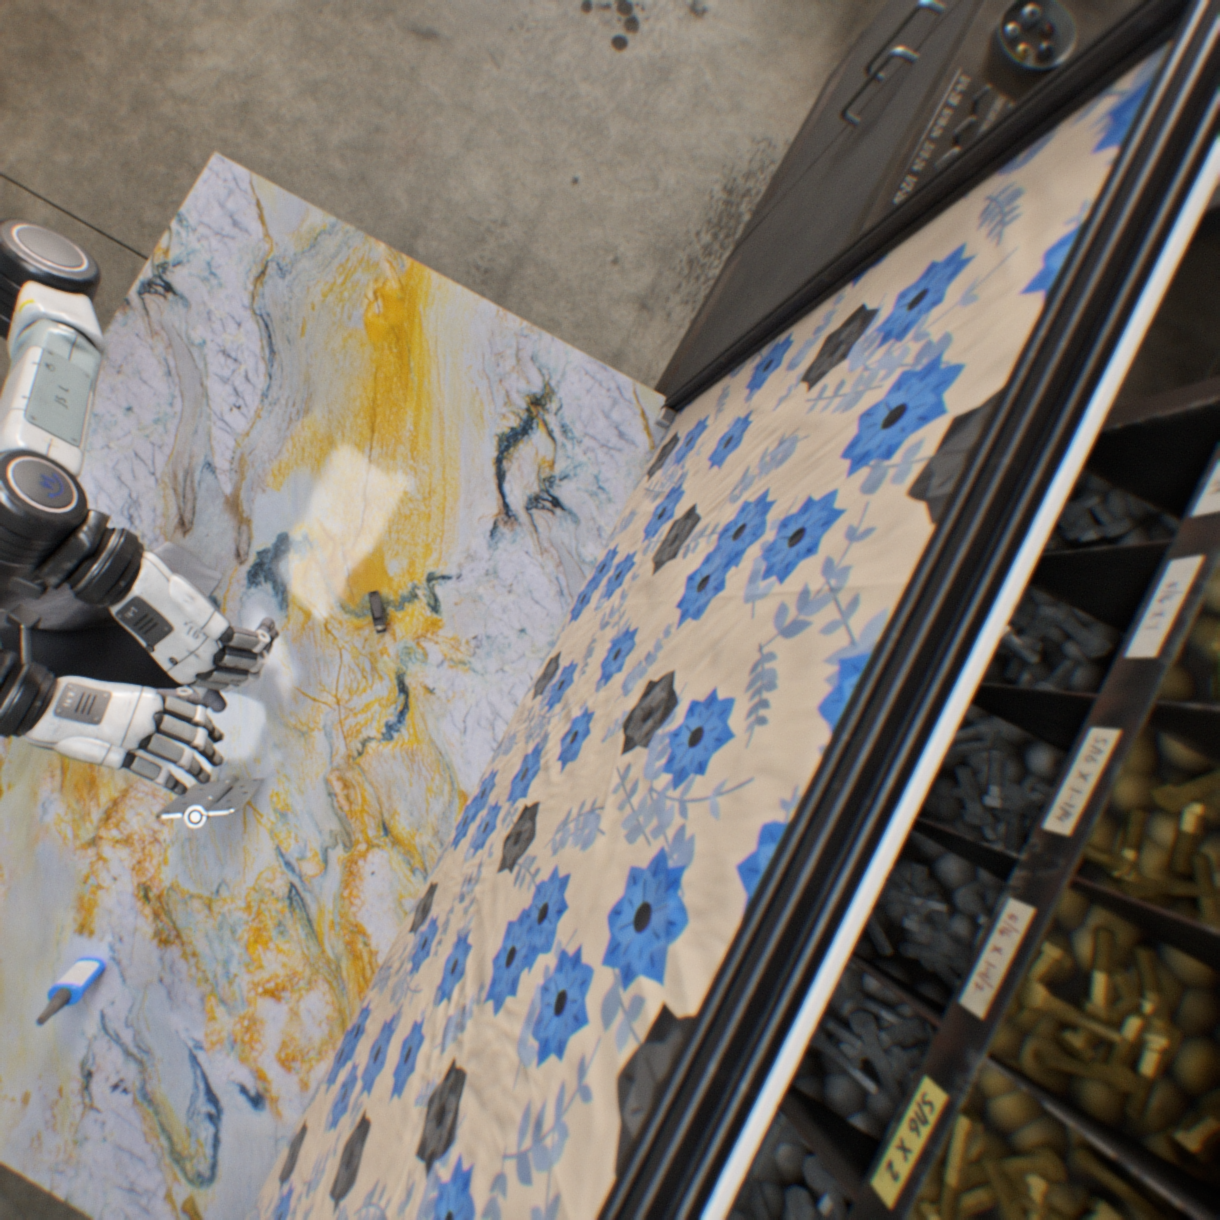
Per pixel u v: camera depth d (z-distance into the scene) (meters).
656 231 1.641
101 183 1.644
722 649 0.395
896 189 0.716
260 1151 0.764
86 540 0.451
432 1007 0.543
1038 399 0.233
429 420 0.835
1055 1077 0.330
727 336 1.117
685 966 0.281
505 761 0.729
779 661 0.332
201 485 0.827
